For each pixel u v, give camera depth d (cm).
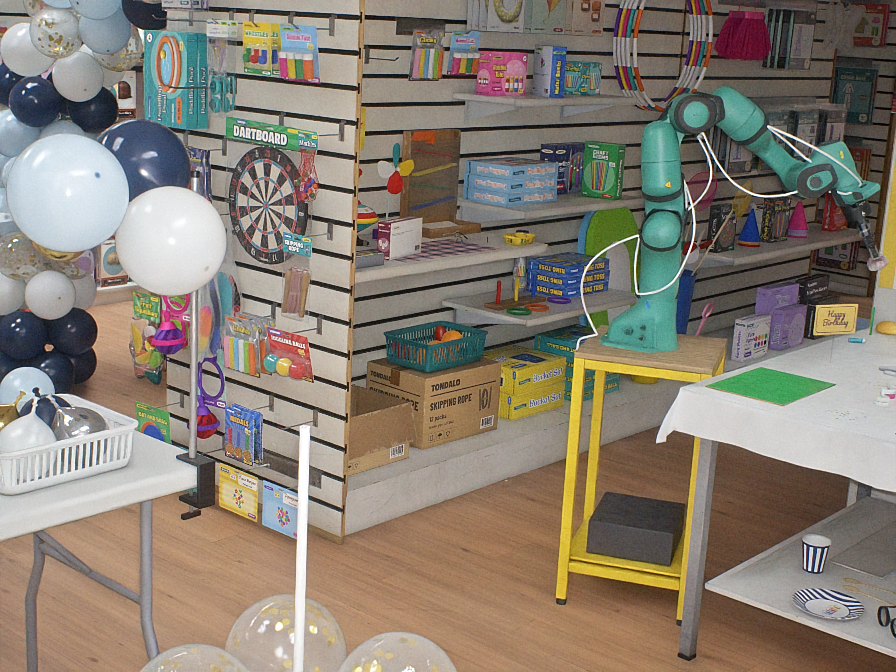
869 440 302.8
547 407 517.8
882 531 390.6
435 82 487.3
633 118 589.1
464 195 503.8
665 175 359.3
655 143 358.3
